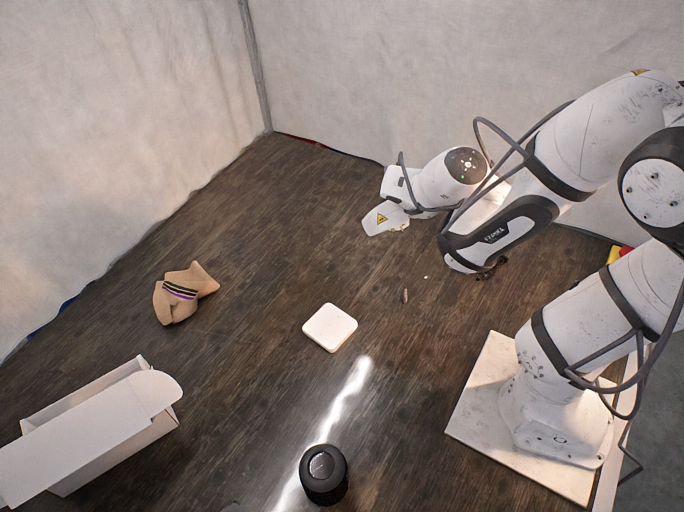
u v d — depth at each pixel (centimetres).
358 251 129.3
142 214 135.9
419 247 129.0
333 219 138.1
